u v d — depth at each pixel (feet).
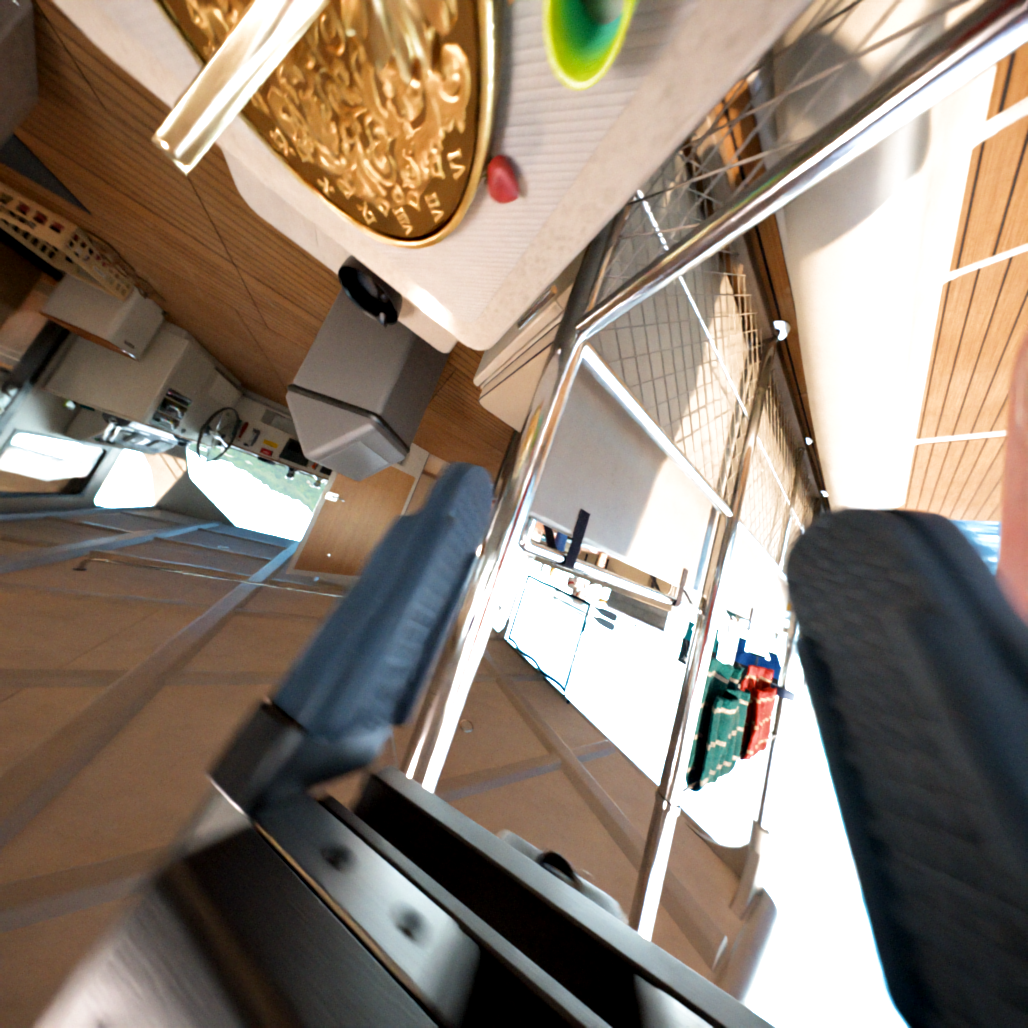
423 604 0.205
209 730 3.349
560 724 6.108
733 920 3.289
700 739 2.334
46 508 7.429
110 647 4.022
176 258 4.480
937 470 6.150
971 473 5.918
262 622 5.990
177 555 7.785
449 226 0.765
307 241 1.987
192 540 9.315
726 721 2.320
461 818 0.182
